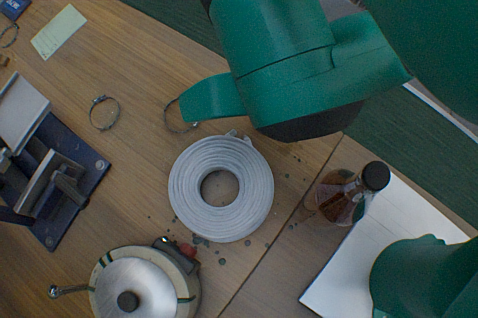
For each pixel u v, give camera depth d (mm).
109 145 672
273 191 615
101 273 477
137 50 723
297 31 271
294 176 646
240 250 616
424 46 105
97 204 643
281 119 287
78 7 766
